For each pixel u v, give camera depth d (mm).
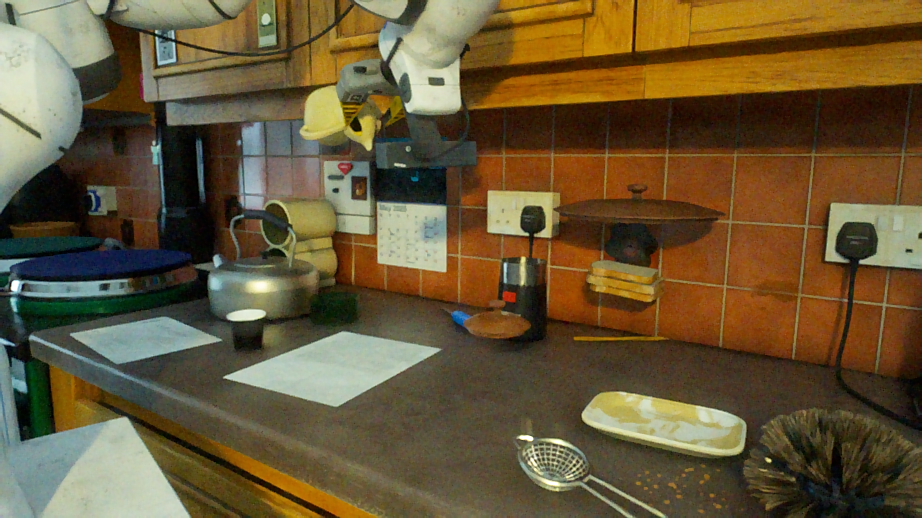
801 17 592
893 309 858
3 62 376
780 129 912
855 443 484
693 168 992
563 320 1166
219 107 1246
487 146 1218
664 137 1013
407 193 1355
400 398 772
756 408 750
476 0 562
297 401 759
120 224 2157
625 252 1077
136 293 1270
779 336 949
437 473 585
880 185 848
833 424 490
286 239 1431
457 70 671
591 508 527
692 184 996
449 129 1268
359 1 573
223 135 1732
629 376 860
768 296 951
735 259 972
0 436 442
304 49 1006
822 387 824
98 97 686
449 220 1298
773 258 940
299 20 1005
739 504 535
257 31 1072
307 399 766
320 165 1514
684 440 645
